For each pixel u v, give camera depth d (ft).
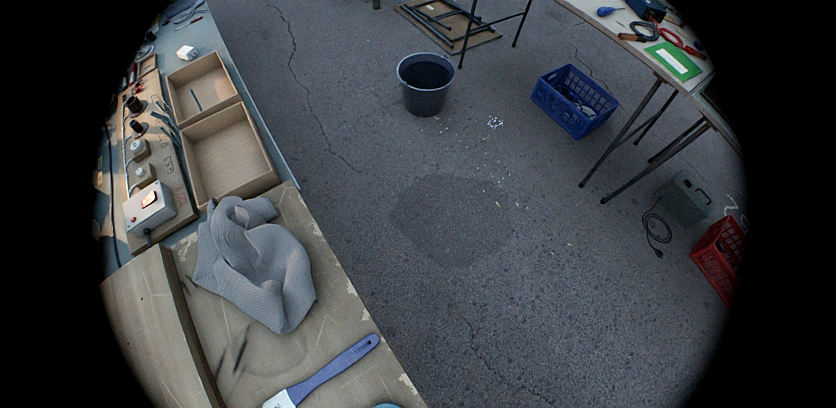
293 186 1.446
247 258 1.241
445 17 6.519
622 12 3.065
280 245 1.234
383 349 1.132
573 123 5.058
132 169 1.773
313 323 1.166
